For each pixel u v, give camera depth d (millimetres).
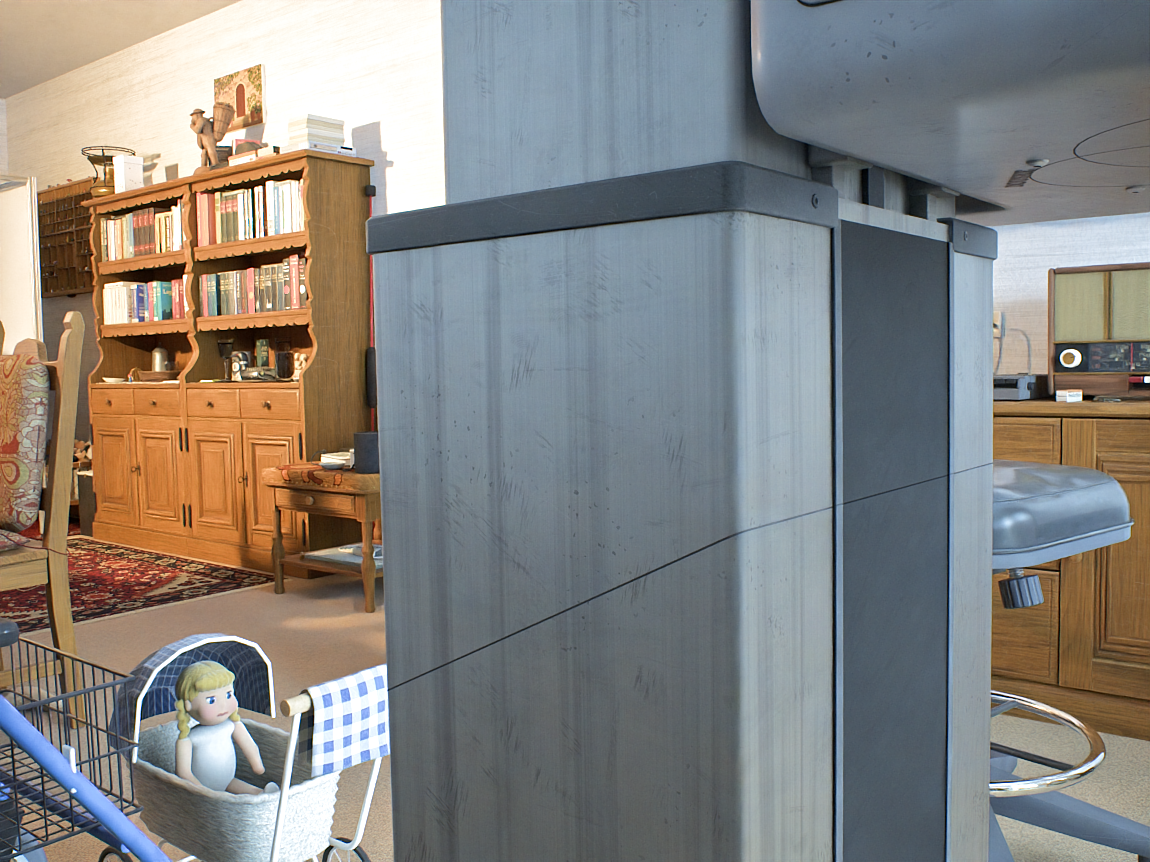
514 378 403
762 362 354
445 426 429
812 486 385
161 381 5055
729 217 341
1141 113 321
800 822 384
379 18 4303
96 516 5284
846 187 428
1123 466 2247
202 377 4753
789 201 362
